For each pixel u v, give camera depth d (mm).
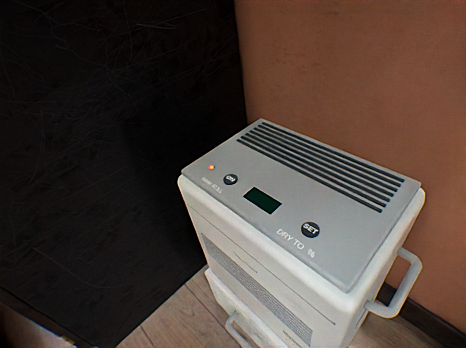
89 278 545
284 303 374
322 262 281
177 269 746
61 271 493
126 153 489
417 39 350
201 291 781
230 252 425
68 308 538
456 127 373
